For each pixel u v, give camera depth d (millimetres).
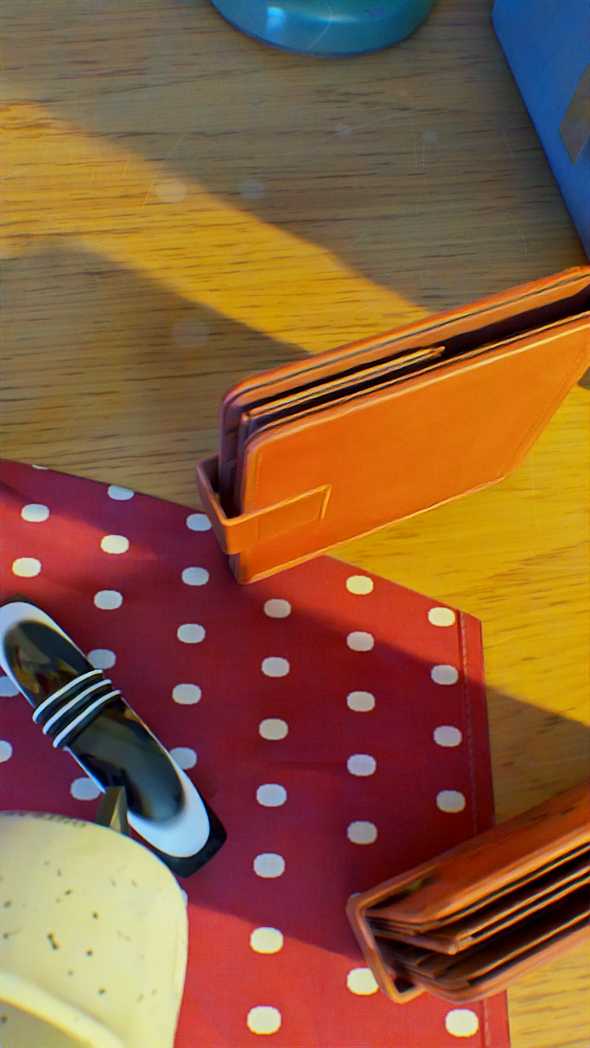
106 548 283
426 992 238
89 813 249
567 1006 241
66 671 241
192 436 304
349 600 284
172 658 270
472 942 160
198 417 308
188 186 352
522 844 178
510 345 214
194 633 274
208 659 271
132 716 238
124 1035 130
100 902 152
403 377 208
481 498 305
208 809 238
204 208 348
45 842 161
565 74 348
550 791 265
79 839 164
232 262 338
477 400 232
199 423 307
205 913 241
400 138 375
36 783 251
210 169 357
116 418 305
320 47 385
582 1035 238
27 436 298
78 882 154
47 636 250
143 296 327
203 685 268
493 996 239
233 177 356
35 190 344
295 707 267
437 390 215
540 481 310
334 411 202
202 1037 229
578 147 326
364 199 358
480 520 301
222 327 325
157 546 285
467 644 281
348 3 376
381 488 259
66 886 152
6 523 284
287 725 265
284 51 391
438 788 261
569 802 224
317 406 211
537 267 352
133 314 324
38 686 240
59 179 347
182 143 362
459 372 210
